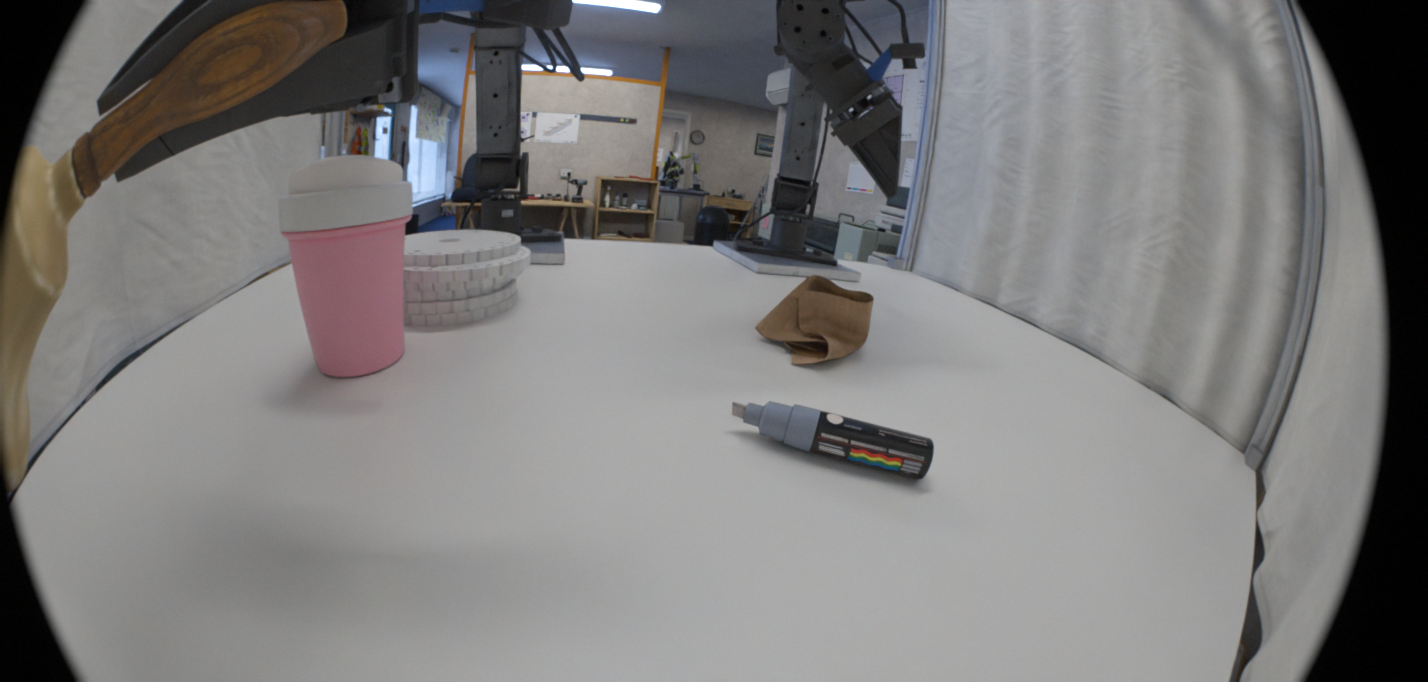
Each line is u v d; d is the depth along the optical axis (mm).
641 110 3905
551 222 4097
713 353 351
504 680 96
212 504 105
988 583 142
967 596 137
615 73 5007
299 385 212
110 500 58
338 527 129
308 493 139
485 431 213
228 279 334
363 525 135
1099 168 494
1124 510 177
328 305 208
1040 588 134
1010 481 214
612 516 173
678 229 5081
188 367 186
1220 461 220
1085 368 464
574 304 427
